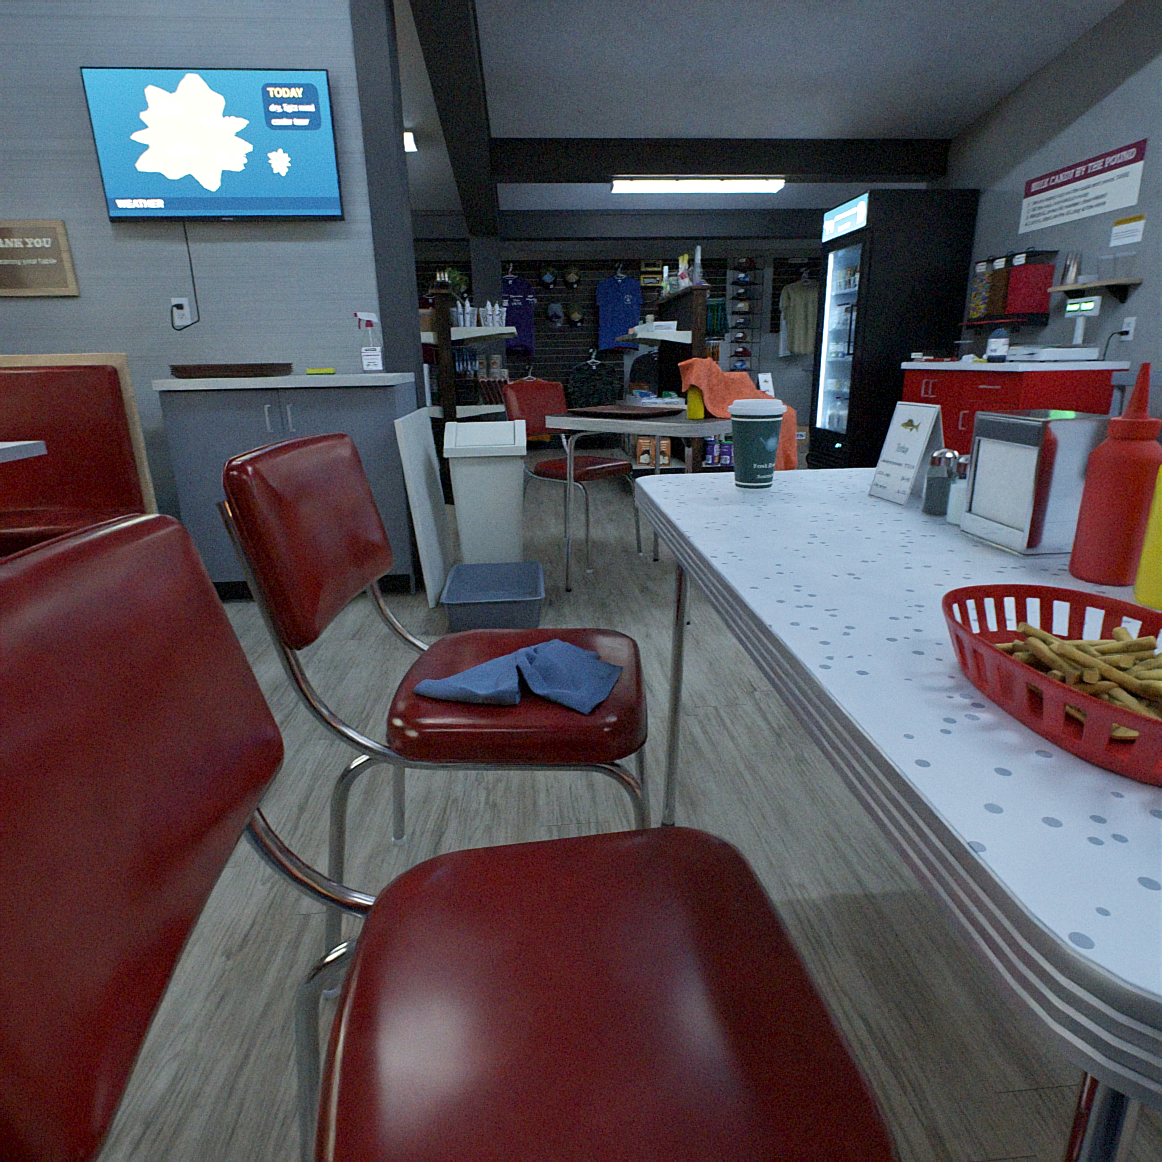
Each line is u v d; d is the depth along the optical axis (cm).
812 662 52.5
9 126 289.7
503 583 307.3
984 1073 99.4
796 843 146.8
